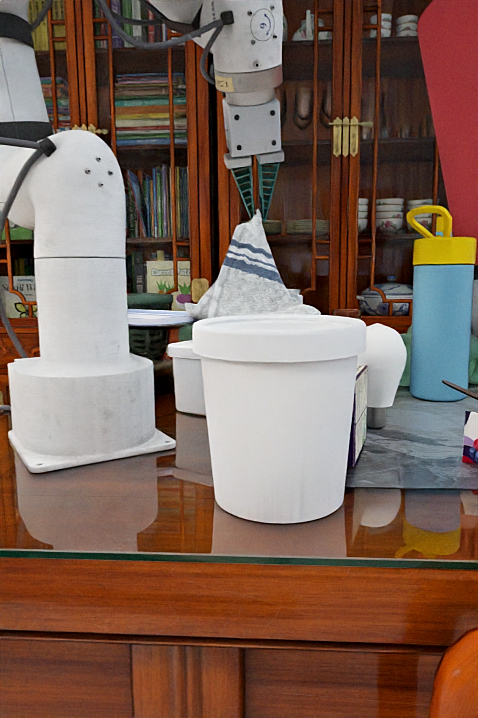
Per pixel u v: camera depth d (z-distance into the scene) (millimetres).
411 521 364
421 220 1971
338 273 1924
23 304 2022
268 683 362
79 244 459
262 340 318
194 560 313
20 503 399
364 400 495
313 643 320
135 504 396
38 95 553
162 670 350
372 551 325
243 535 347
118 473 459
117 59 1954
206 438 555
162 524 363
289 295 747
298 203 2252
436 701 275
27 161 455
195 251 1946
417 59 1982
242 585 309
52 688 374
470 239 640
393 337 531
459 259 638
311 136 2209
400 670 354
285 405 330
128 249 2328
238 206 1911
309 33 1900
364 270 2275
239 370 332
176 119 1944
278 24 582
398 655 353
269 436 335
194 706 350
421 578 302
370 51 1906
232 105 631
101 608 317
